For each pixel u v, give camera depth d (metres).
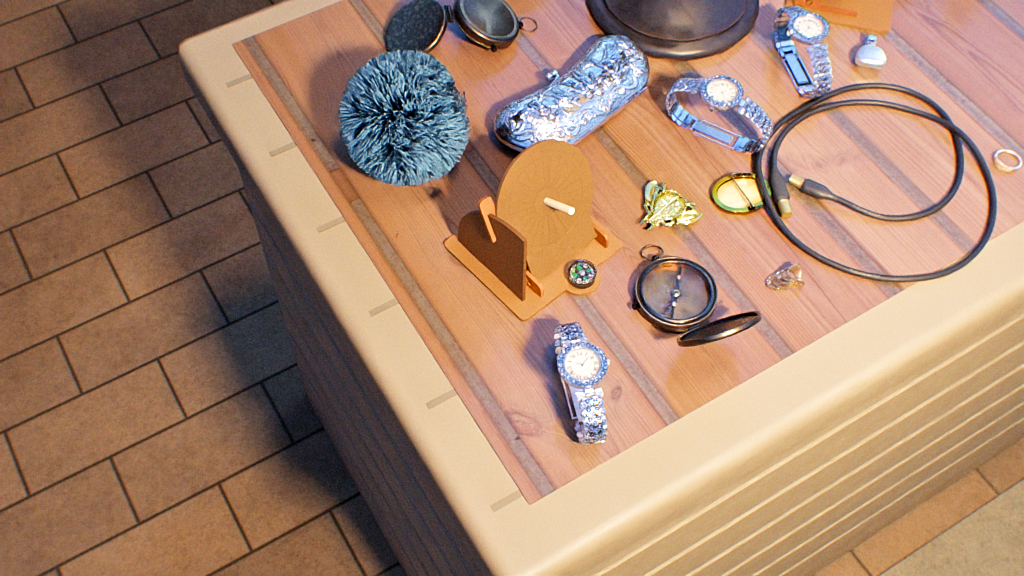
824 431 0.826
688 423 0.745
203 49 0.933
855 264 0.816
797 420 0.751
